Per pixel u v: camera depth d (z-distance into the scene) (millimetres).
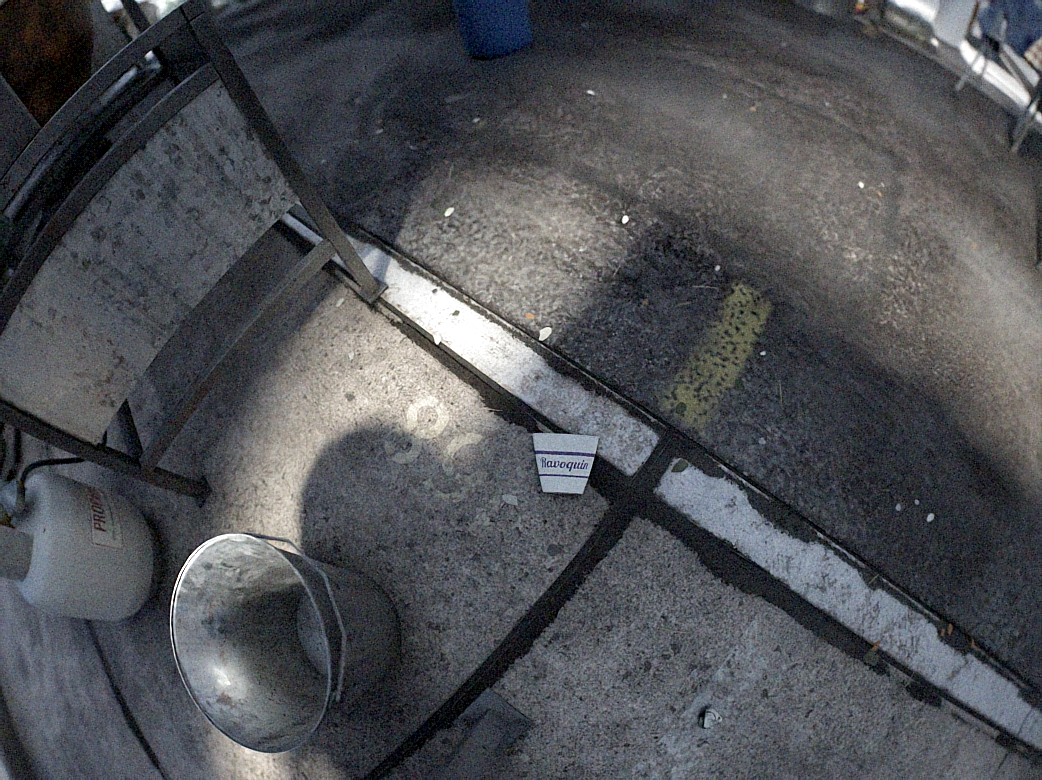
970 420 559
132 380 502
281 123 1437
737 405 670
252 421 795
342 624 386
